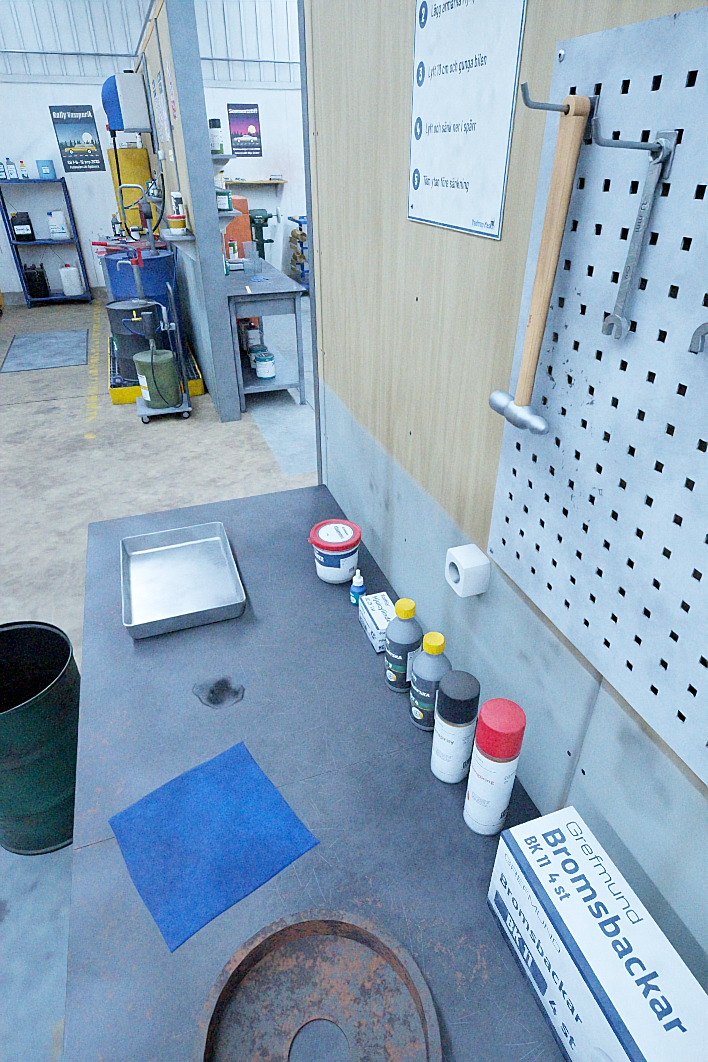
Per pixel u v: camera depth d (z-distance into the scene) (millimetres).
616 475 634
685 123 485
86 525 3398
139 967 776
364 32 1048
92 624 1337
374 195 1135
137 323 4790
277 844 912
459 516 1042
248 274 5070
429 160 912
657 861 711
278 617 1356
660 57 496
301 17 1325
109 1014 734
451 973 770
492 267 810
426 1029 691
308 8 1283
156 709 1134
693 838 648
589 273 641
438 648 1001
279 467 4011
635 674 662
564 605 767
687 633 581
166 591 1430
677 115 491
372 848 908
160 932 811
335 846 910
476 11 738
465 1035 716
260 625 1333
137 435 4466
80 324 7306
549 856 720
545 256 633
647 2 517
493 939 803
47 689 1579
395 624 1102
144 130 5603
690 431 535
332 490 1832
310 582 1465
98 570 1509
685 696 598
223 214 4156
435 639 1011
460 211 855
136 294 5104
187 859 893
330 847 909
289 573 1496
